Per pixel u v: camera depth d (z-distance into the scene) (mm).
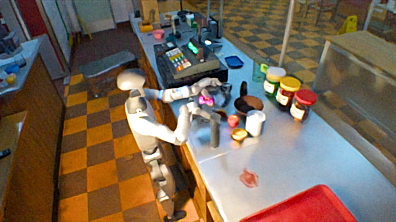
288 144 1139
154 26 2582
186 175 1998
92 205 1946
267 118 1295
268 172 1024
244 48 2116
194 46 1540
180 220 1806
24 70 1687
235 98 1456
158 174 1337
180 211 1834
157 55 1794
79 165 2295
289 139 1164
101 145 2491
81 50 4547
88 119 2848
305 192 898
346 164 1016
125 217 1849
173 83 1447
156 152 1372
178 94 1265
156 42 2225
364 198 878
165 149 2385
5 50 1645
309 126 1223
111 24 5301
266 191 954
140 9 2718
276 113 1322
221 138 1202
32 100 2069
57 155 2329
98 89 3174
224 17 5417
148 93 1276
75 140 2577
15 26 2098
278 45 4080
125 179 2136
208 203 1380
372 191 897
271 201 918
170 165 2225
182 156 1891
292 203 882
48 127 2296
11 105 1656
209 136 1219
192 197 1952
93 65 3215
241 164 1068
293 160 1063
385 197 866
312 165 1032
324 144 1119
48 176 1982
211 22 2164
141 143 1207
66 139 2599
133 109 1106
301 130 1205
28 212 1462
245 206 911
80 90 3383
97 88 3156
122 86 1014
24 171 1577
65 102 3174
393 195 866
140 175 2160
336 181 956
